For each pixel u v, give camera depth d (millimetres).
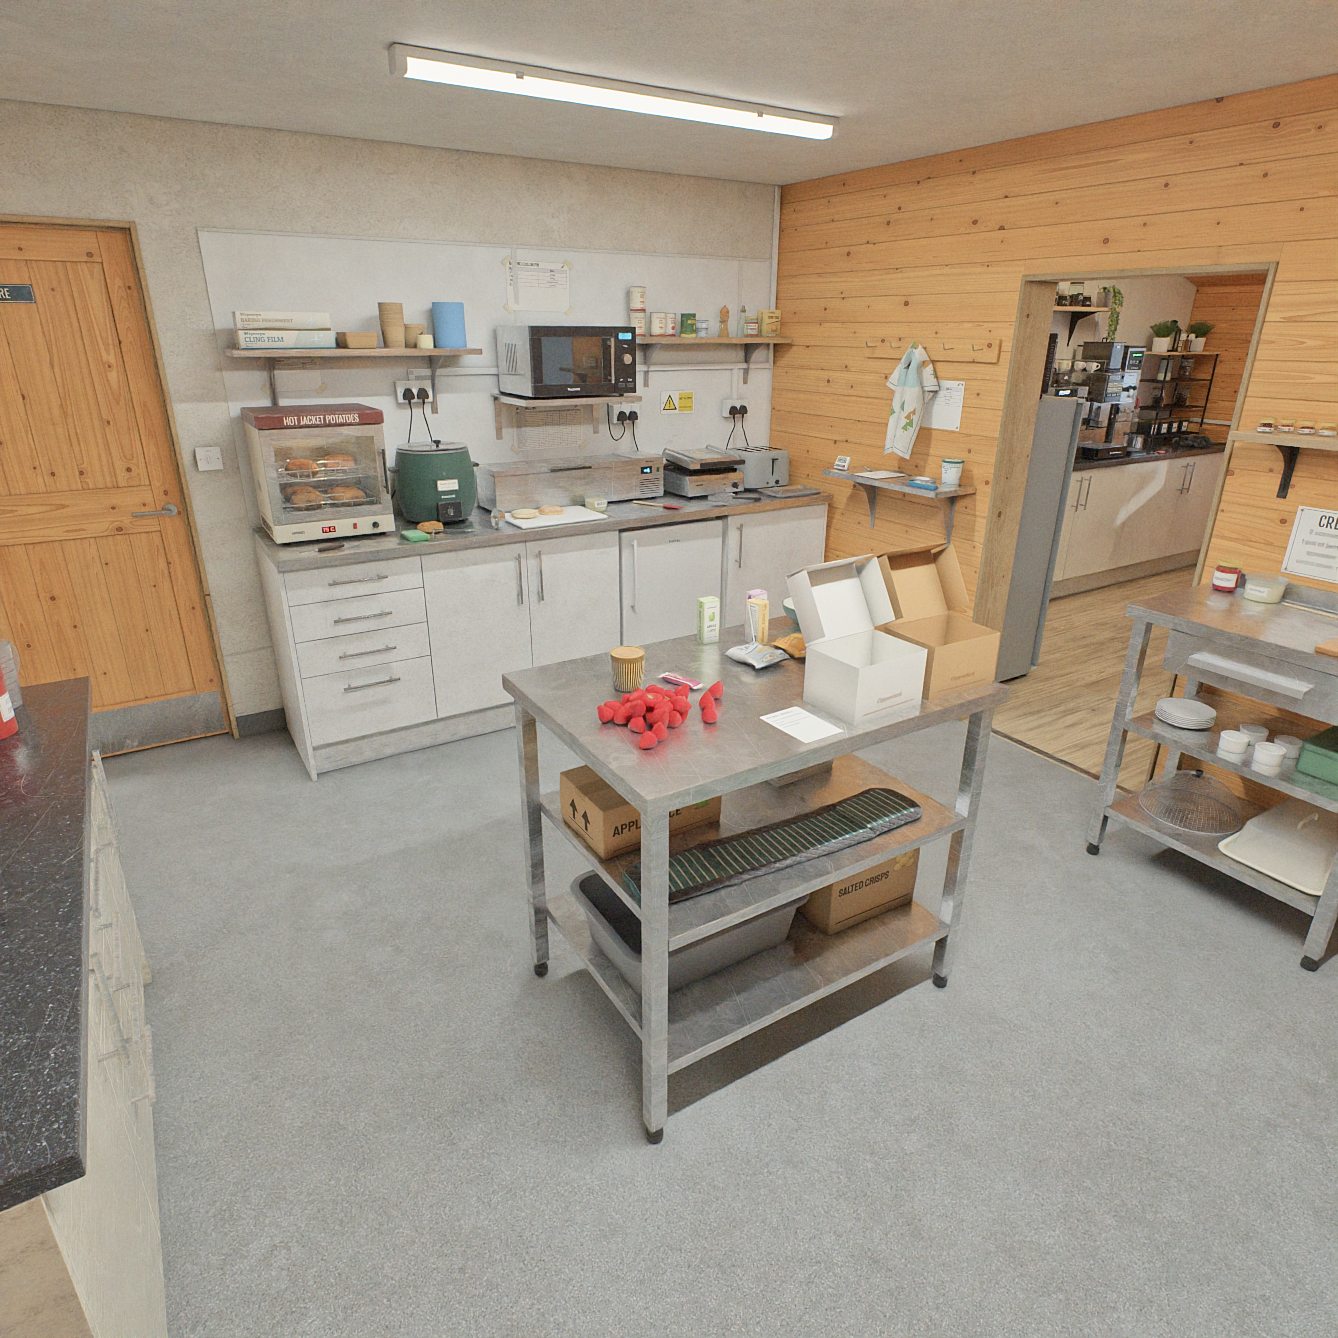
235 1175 1818
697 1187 1799
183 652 3591
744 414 4552
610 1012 2257
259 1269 1637
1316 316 2510
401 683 3449
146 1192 1496
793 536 4305
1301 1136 1922
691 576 4063
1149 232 2857
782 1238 1699
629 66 2341
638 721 1768
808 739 1752
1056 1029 2211
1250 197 2594
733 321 4383
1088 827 3110
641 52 2221
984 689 2002
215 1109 1970
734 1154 1871
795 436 4555
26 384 3043
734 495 4150
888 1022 2230
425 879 2793
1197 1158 1869
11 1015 1041
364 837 3020
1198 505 6238
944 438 3731
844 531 4377
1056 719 3970
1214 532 2864
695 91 2585
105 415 3192
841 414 4235
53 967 1119
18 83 2547
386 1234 1702
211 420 3306
